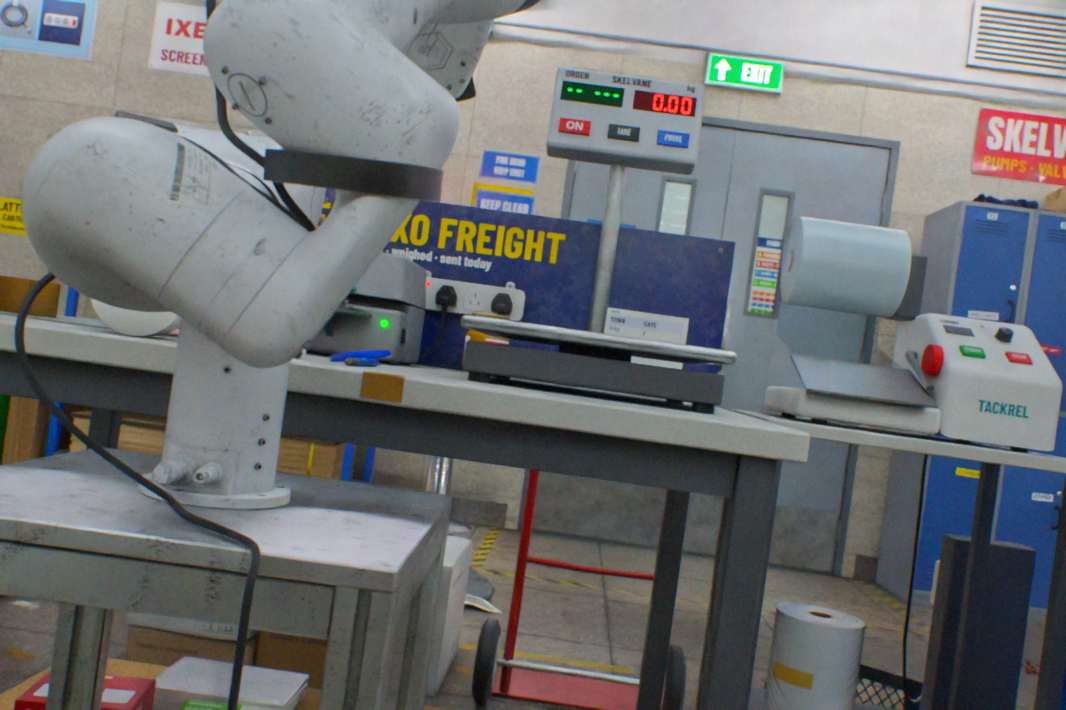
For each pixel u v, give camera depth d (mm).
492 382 1242
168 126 791
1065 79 4628
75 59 4780
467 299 1697
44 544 646
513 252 1730
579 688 2473
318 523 767
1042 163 4623
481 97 4716
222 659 1954
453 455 1029
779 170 4672
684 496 1670
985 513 1656
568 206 4692
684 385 1159
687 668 2801
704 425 988
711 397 1158
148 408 1040
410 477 4713
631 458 1023
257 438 801
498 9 643
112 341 1008
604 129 1501
